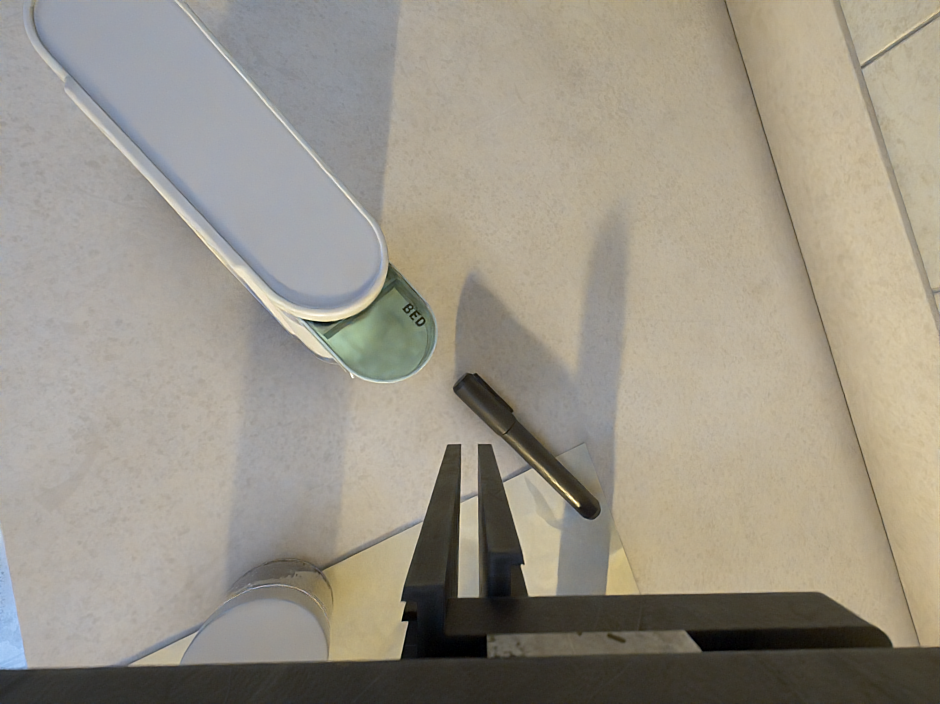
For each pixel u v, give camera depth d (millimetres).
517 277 276
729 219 356
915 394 327
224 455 205
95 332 194
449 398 248
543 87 306
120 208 204
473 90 285
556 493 263
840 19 322
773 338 354
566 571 258
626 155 325
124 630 183
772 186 382
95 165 203
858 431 371
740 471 320
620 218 314
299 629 162
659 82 349
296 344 223
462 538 239
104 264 199
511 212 281
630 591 272
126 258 202
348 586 215
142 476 193
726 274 345
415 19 277
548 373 274
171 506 195
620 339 298
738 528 312
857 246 341
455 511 75
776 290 364
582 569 262
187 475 199
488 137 283
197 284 211
